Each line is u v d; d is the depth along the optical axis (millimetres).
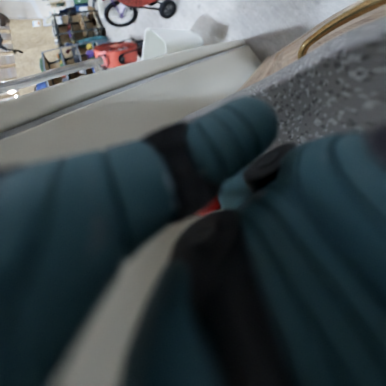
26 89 1986
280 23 649
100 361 100
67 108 185
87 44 2734
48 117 162
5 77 2530
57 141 148
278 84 74
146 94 264
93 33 3290
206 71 411
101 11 1708
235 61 568
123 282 113
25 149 122
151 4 1345
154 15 1516
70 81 198
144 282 119
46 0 3275
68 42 2959
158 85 290
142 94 259
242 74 542
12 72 2847
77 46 2586
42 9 3494
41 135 139
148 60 312
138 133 218
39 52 2424
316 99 58
